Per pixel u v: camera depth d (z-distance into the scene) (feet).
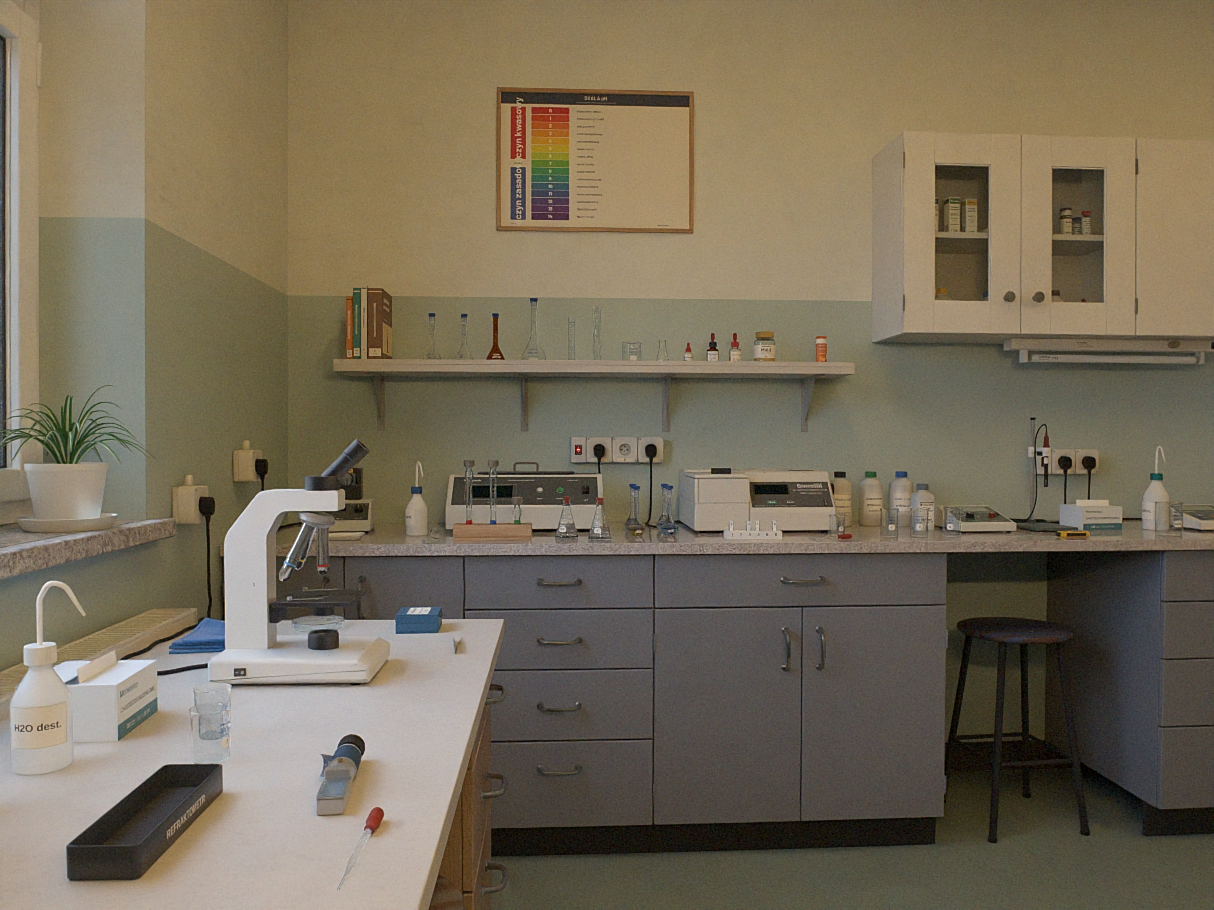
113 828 2.746
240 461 8.132
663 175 10.000
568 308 9.986
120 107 6.349
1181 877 7.722
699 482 8.764
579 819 8.036
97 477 5.635
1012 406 10.293
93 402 6.374
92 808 2.987
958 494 10.274
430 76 9.857
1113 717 9.069
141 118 6.359
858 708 8.163
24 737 3.259
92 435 5.598
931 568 8.179
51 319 6.347
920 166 9.244
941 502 10.264
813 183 10.118
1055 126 10.267
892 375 10.207
